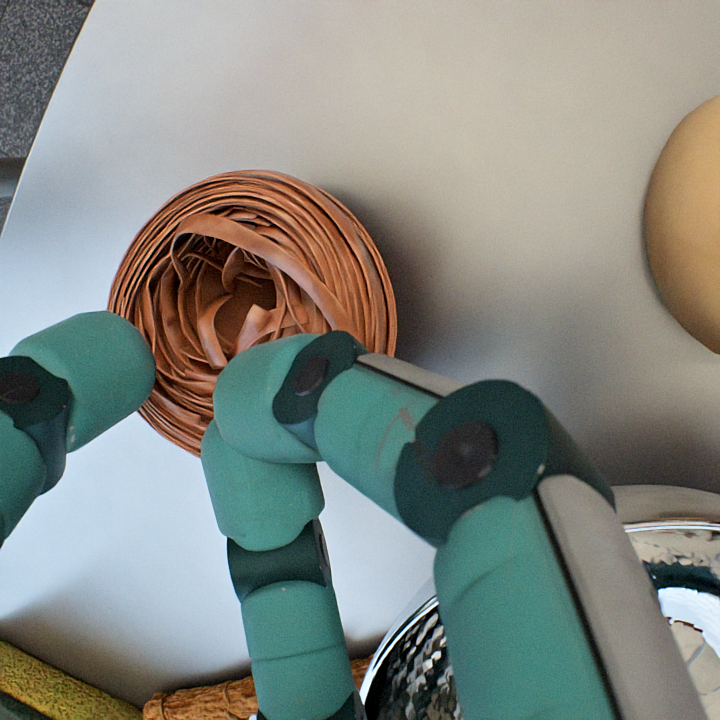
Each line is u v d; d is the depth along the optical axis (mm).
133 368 102
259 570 105
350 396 77
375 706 127
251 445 100
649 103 124
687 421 142
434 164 139
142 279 131
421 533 56
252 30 138
